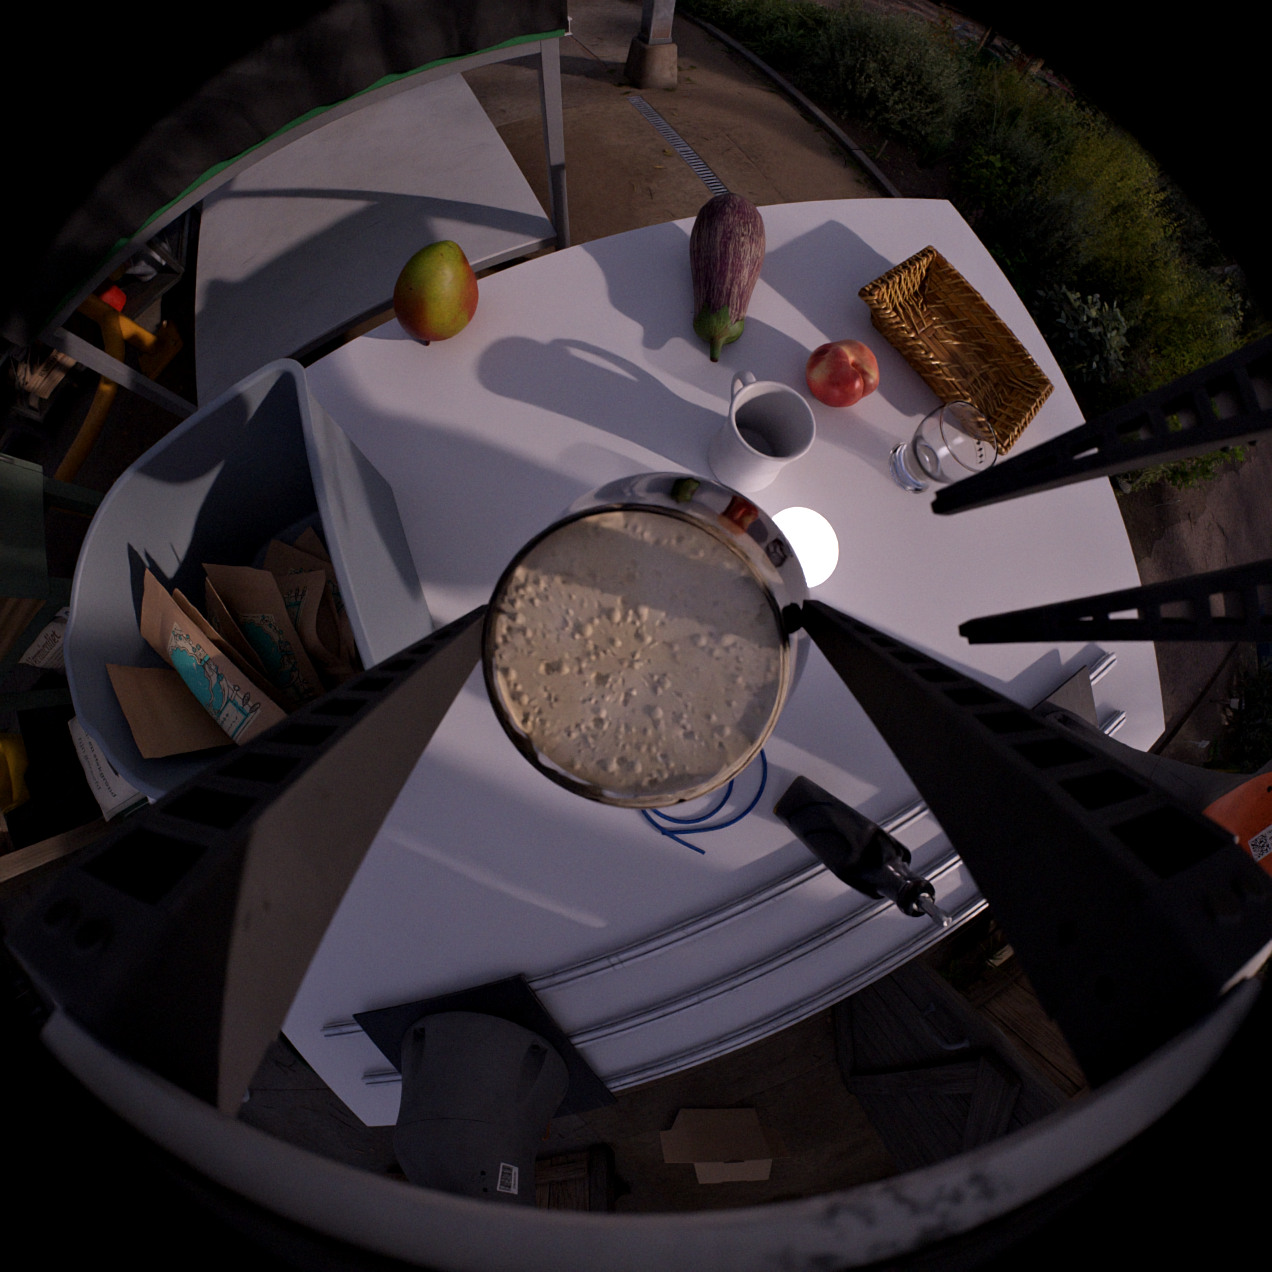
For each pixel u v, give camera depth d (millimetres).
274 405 329
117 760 284
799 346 581
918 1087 740
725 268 505
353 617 298
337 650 469
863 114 1428
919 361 565
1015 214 1257
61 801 980
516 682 123
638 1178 1435
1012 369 579
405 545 536
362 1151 1355
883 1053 985
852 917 587
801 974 593
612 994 577
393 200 1099
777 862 587
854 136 1423
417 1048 498
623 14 1345
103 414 919
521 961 570
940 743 63
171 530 377
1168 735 1567
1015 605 606
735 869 584
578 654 118
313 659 466
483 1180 314
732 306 519
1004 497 70
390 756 69
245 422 326
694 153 1391
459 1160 329
